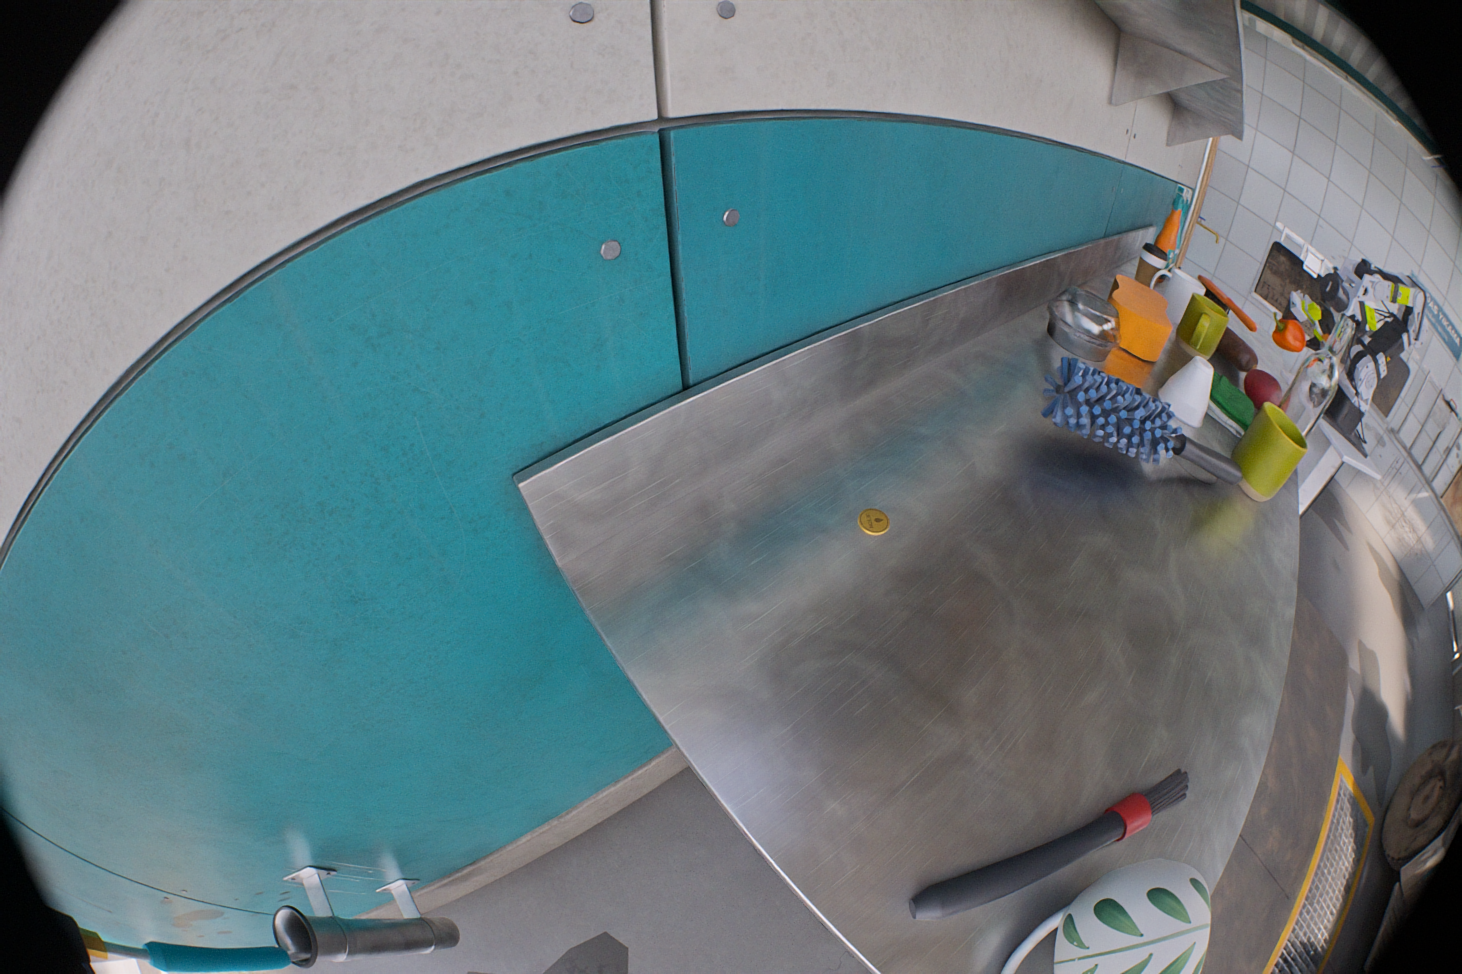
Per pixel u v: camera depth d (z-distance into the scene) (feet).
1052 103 1.162
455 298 0.650
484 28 0.385
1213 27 0.408
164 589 0.473
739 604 1.064
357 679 0.948
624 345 0.922
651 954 2.376
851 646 0.990
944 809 0.754
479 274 0.651
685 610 1.056
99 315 0.207
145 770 0.484
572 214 0.682
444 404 0.750
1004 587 1.062
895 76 0.808
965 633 0.993
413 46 0.346
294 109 0.296
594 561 1.142
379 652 0.956
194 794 0.649
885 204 1.084
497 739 1.529
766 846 0.736
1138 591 1.020
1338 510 4.521
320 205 0.416
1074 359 1.257
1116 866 0.601
